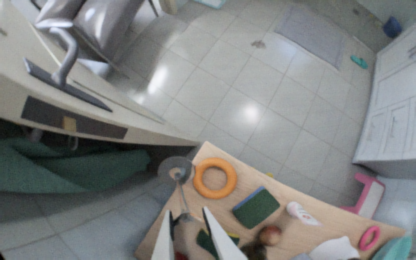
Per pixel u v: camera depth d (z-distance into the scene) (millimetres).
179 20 1410
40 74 95
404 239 233
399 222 528
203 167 354
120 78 1215
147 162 953
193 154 1085
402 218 527
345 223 328
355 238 307
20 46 91
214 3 1460
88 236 224
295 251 305
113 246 259
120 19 918
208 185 360
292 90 1263
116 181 602
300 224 333
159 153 1069
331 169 1087
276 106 1218
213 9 1465
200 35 1366
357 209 809
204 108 1185
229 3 1500
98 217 325
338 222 331
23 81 60
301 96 1252
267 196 330
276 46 1374
